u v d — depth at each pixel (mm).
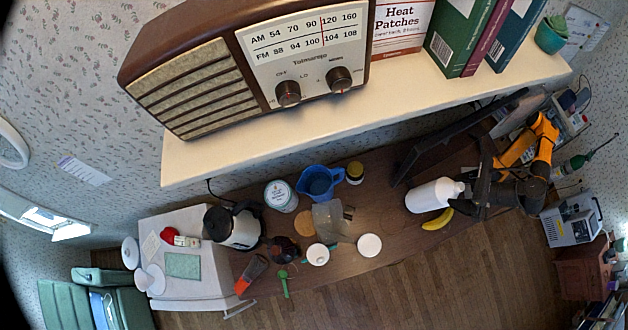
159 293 581
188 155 251
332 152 854
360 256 729
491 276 1290
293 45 180
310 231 765
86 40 151
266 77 203
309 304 1283
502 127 1457
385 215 791
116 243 1176
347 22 175
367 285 1341
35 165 190
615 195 769
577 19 428
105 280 755
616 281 487
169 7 210
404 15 244
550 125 428
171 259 657
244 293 661
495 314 1140
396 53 308
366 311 1256
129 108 316
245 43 160
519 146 574
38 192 251
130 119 340
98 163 381
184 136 229
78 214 535
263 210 739
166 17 156
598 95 852
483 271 1317
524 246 1357
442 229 757
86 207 524
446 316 1194
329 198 783
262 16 147
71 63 153
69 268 749
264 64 188
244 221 648
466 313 1184
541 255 1294
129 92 140
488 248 1392
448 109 836
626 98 592
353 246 745
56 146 231
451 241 1444
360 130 274
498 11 184
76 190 404
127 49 220
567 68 332
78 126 253
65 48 125
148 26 155
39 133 162
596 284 654
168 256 660
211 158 249
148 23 159
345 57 214
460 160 875
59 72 141
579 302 959
